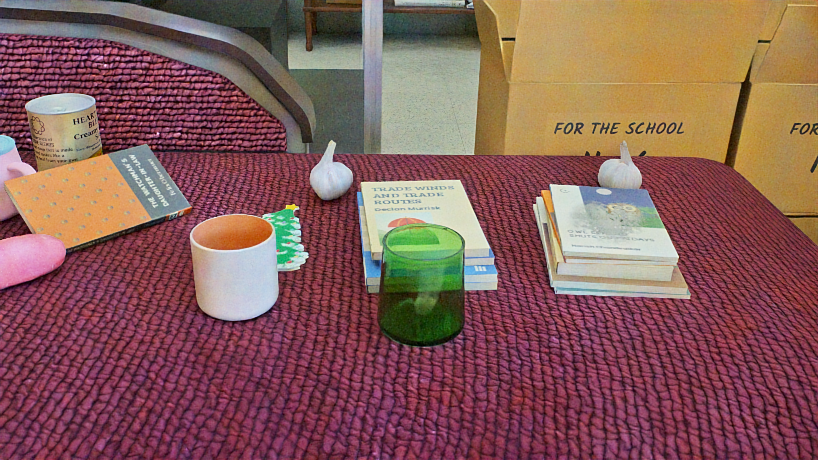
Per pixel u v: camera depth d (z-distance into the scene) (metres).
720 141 1.397
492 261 0.835
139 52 1.163
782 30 1.274
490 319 0.781
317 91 2.144
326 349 0.733
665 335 0.764
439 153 2.384
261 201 1.014
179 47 1.178
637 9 1.252
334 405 0.673
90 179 0.936
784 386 0.707
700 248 0.927
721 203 1.057
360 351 0.732
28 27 1.157
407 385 0.695
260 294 0.758
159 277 0.838
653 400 0.688
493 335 0.757
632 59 1.306
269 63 1.207
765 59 1.316
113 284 0.823
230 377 0.698
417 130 2.563
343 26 3.758
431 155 1.221
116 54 1.162
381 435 0.649
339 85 2.199
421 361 0.722
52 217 0.885
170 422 0.654
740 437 0.658
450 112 2.735
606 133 1.375
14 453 0.625
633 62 1.309
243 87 1.209
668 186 1.092
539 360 0.727
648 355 0.737
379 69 1.486
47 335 0.741
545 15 1.248
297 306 0.794
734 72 1.333
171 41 1.174
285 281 0.837
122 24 1.134
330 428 0.653
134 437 0.640
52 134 0.981
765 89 1.362
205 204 1.002
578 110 1.353
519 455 0.637
